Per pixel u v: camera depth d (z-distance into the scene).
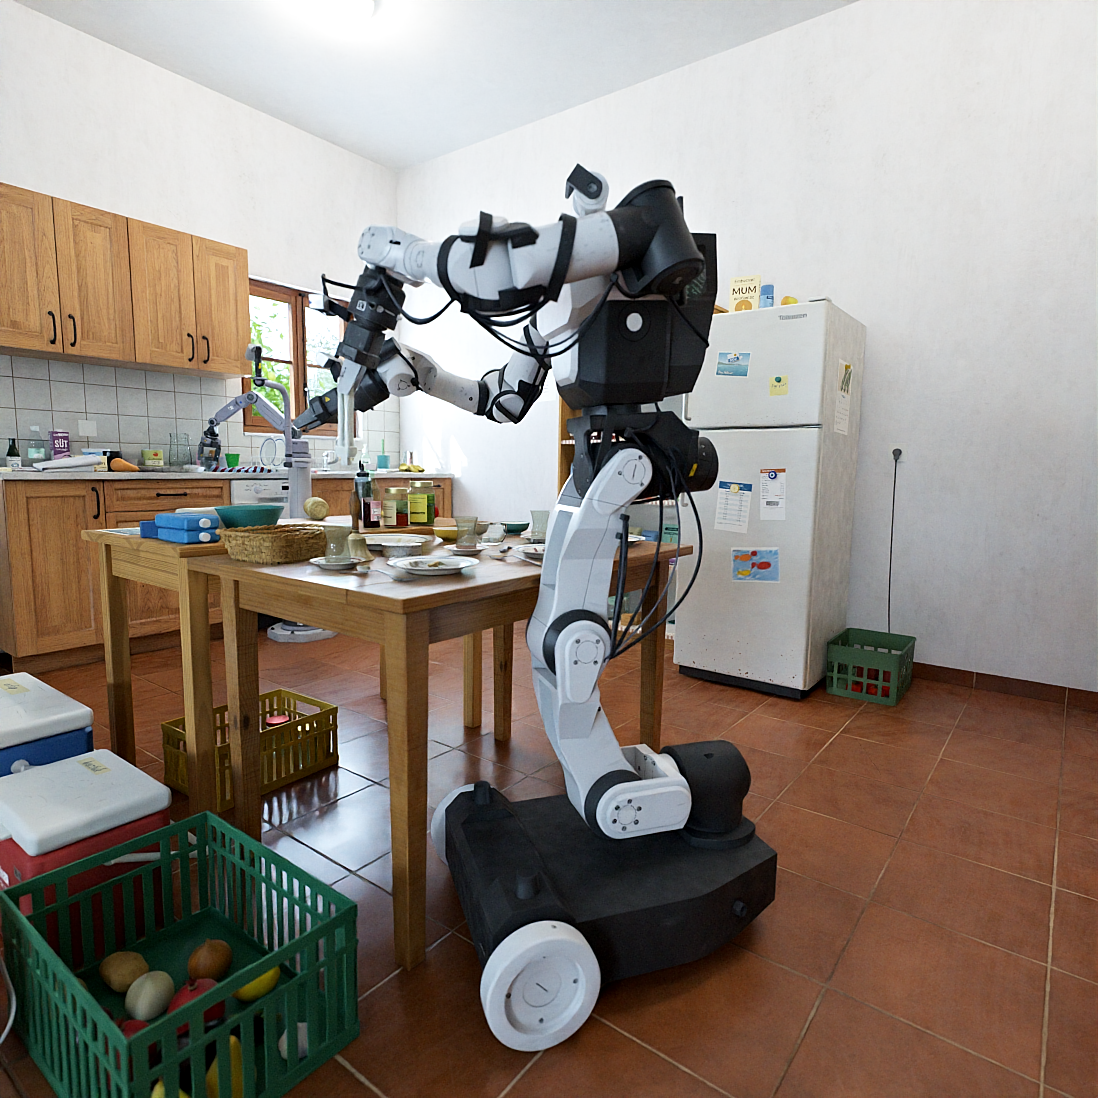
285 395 3.453
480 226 1.002
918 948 1.408
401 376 1.453
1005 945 1.423
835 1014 1.234
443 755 2.295
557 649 1.284
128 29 3.449
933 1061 1.141
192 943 1.378
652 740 2.043
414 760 1.276
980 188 2.936
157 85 3.765
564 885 1.316
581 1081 1.092
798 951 1.392
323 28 3.406
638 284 1.102
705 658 3.099
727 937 1.354
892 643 3.176
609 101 3.959
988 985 1.312
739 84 3.507
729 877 1.350
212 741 1.753
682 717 2.678
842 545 3.141
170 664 3.272
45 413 3.483
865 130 3.180
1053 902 1.568
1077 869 1.700
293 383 4.612
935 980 1.321
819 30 3.262
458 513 4.981
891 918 1.500
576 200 1.255
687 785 1.412
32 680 1.859
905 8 3.046
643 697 2.047
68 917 1.249
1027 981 1.324
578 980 1.171
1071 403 2.813
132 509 3.305
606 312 1.204
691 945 1.297
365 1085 1.080
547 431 4.431
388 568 1.479
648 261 1.084
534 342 1.547
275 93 4.012
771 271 3.489
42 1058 1.089
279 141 4.336
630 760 1.560
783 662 2.885
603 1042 1.166
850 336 2.955
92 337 3.337
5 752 1.533
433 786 2.074
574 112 4.106
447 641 3.769
